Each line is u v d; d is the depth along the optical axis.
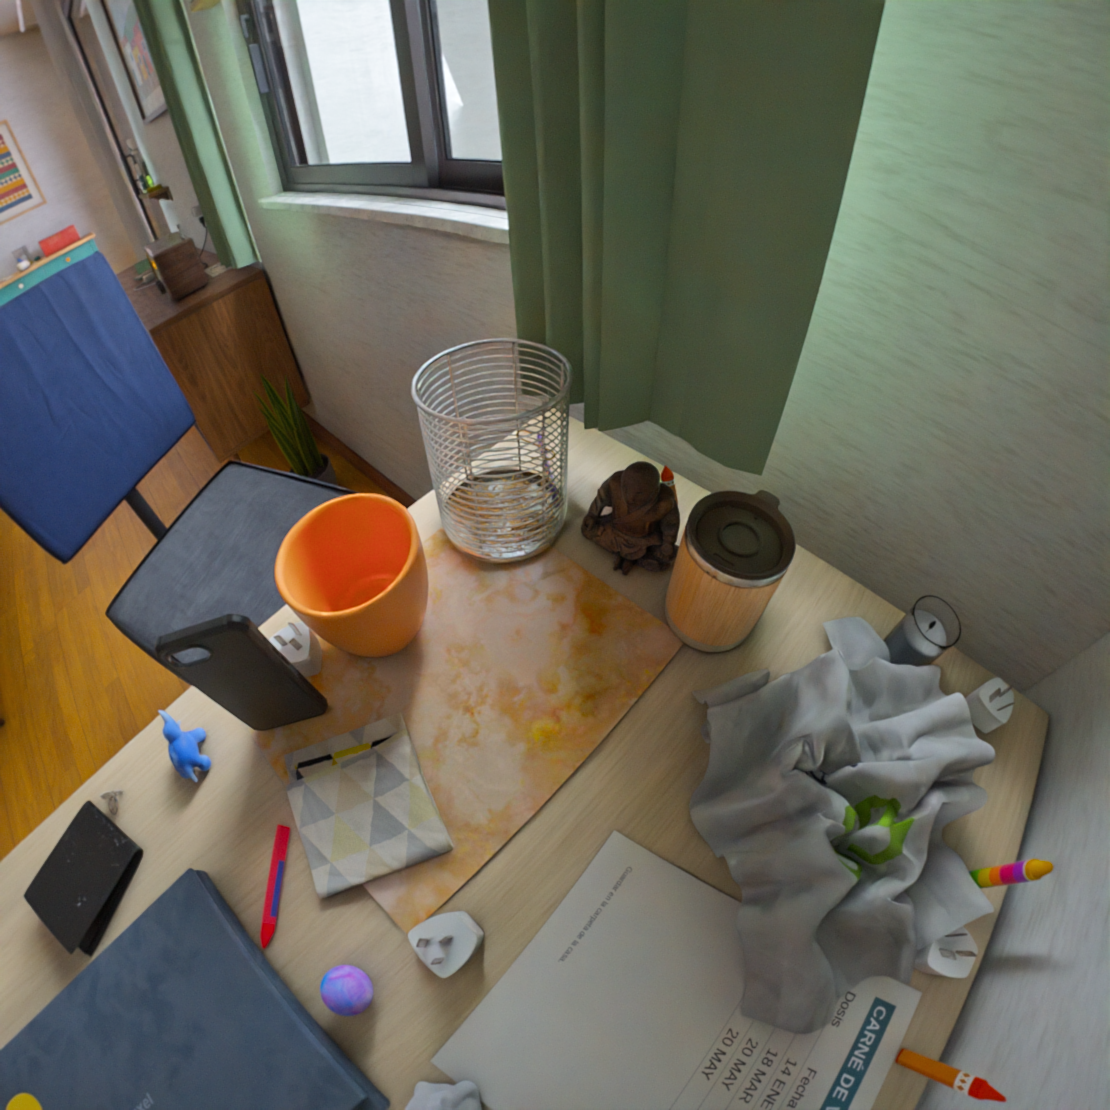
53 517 0.612
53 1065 0.166
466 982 0.263
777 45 0.186
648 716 0.388
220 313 1.187
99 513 0.700
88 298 0.583
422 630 0.439
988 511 0.383
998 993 0.207
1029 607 0.392
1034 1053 0.151
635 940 0.280
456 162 0.647
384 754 0.363
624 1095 0.210
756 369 0.352
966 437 0.364
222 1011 0.216
